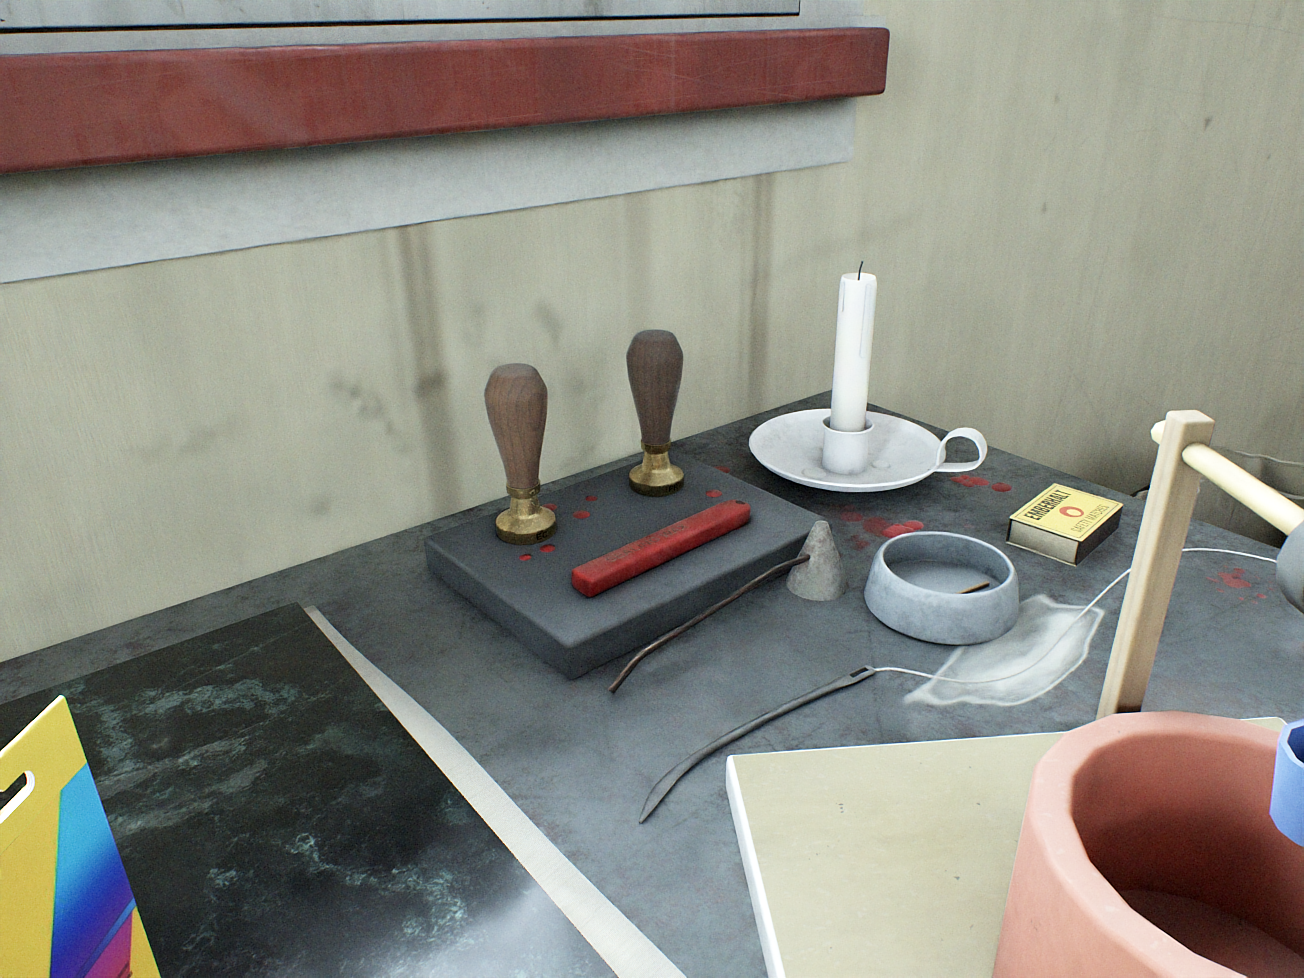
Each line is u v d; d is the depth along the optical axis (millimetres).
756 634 425
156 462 429
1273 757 246
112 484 421
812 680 396
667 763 353
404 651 417
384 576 473
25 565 410
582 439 574
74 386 399
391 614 443
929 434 580
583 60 456
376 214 450
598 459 587
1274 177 1040
